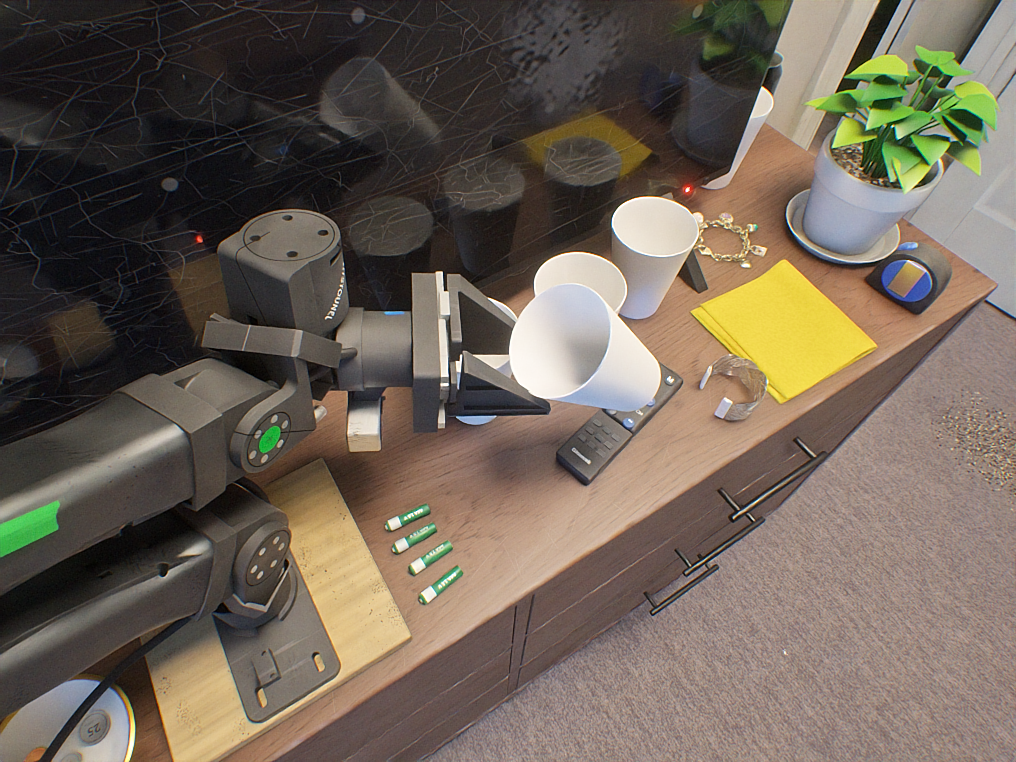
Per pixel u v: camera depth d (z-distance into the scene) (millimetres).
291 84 405
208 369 382
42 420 487
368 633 522
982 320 1838
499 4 444
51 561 286
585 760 1217
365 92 437
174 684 501
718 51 609
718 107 674
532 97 523
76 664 328
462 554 578
